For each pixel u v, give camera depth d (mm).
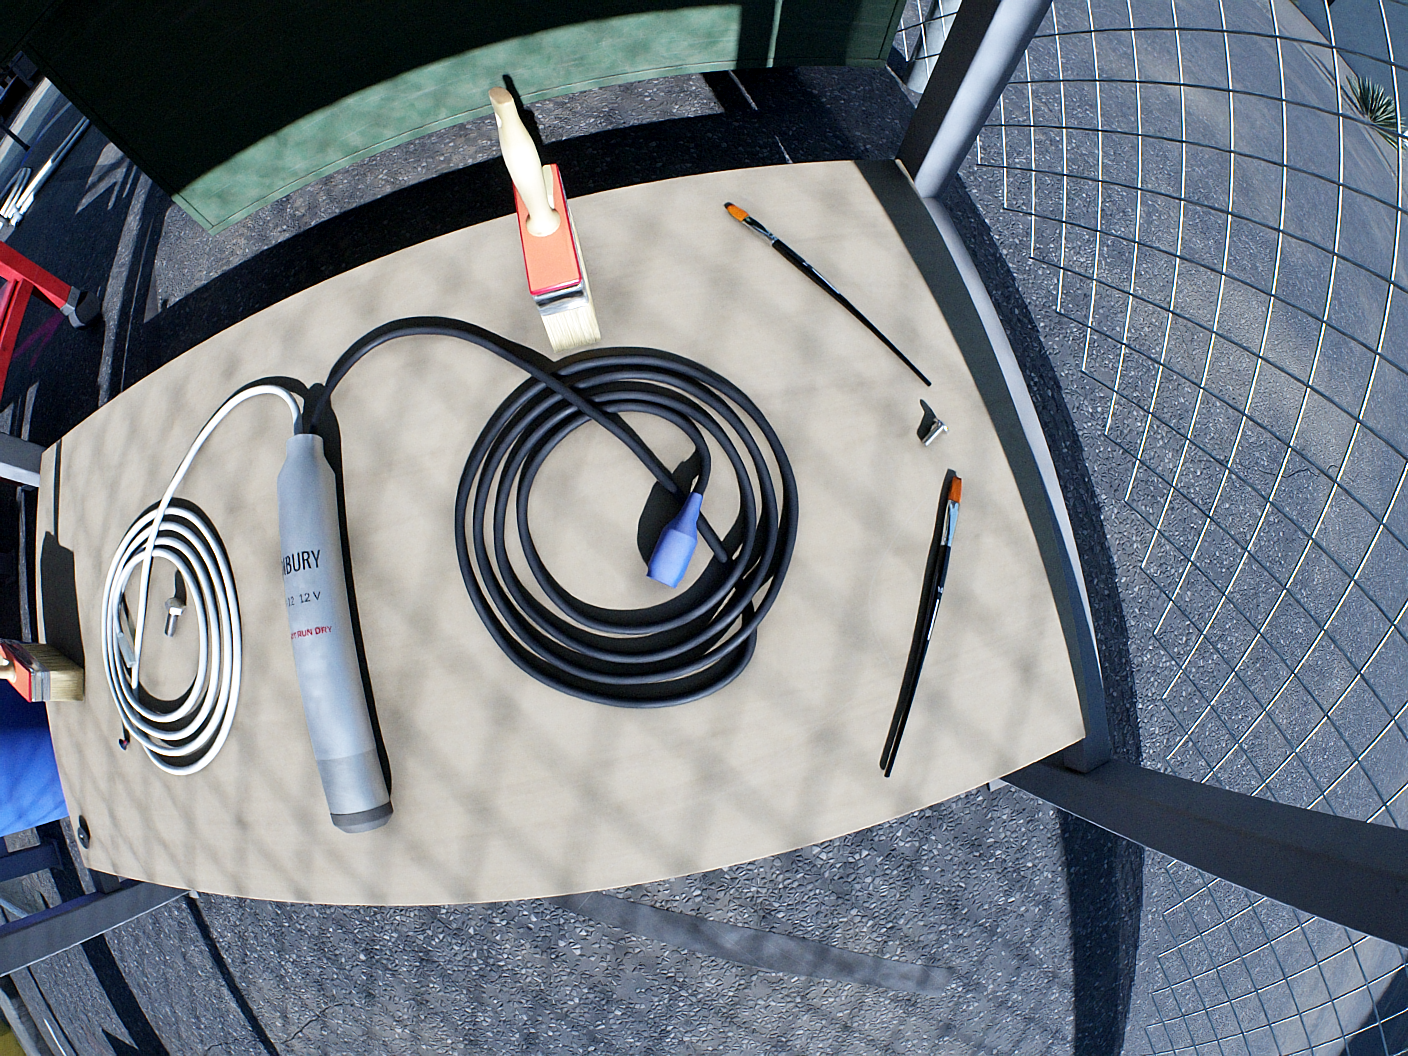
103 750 308
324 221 569
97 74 174
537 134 582
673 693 324
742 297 360
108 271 580
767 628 330
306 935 443
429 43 367
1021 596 332
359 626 329
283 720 319
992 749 318
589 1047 432
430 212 565
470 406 349
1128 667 489
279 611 330
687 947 453
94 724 312
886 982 443
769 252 366
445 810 313
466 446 346
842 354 355
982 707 322
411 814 312
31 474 335
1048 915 449
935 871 462
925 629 323
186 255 572
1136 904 444
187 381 357
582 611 331
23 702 327
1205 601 498
